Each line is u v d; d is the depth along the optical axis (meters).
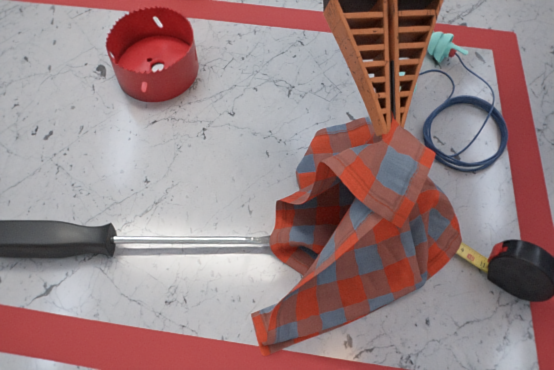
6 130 0.464
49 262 0.394
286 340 0.358
